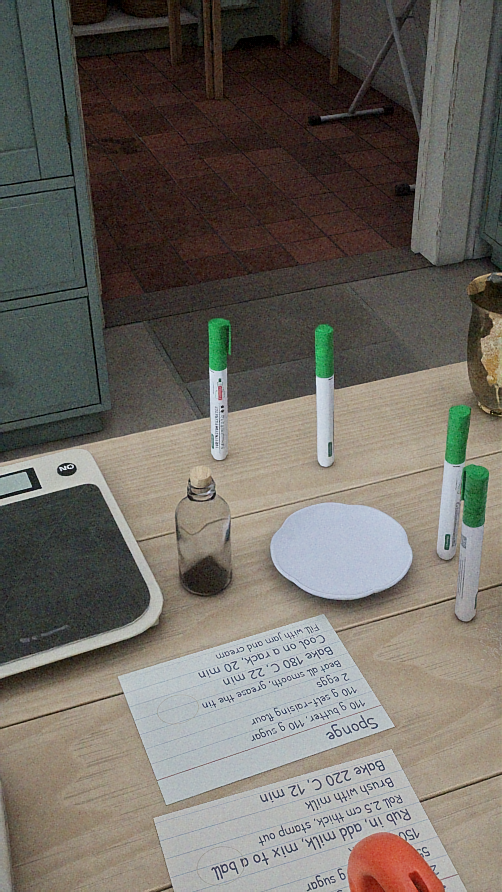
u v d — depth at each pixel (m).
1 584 0.732
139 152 3.917
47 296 2.151
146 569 0.745
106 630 0.694
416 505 0.829
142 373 2.638
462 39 2.705
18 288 2.116
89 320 2.216
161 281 3.050
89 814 0.605
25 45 1.860
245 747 0.641
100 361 2.281
